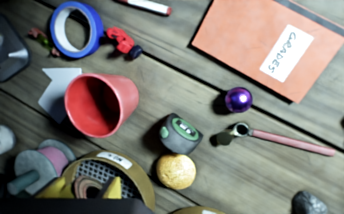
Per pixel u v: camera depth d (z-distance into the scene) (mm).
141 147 543
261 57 417
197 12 442
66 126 590
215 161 500
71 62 543
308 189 459
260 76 425
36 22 545
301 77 407
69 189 187
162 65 486
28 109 613
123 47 453
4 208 130
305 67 402
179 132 440
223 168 498
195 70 468
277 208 485
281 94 434
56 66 557
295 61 403
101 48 514
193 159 513
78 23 518
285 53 405
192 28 451
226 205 516
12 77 601
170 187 512
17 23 561
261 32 408
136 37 486
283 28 398
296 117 436
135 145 546
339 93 407
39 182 562
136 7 472
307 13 383
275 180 473
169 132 441
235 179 496
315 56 394
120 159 533
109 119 506
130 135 544
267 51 412
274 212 489
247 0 403
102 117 505
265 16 401
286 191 472
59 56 548
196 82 474
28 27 554
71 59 541
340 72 400
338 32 377
